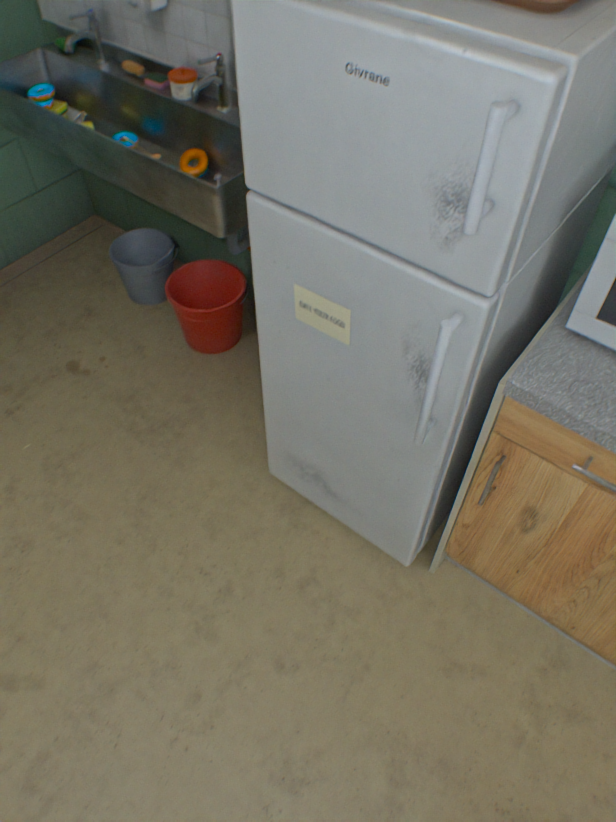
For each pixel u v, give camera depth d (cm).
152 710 161.9
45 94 221.4
